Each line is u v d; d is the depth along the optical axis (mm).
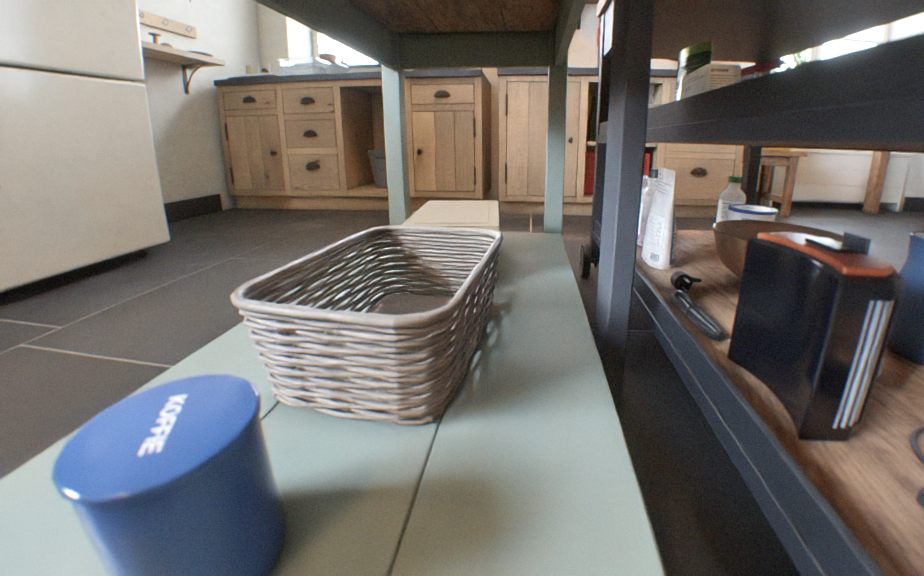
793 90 264
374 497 276
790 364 356
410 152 2265
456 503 273
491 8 858
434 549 238
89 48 1058
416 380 333
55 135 982
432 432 347
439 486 288
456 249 636
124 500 148
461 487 288
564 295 676
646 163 2251
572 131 2134
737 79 522
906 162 2533
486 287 519
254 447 209
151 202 1325
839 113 216
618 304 533
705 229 1934
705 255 900
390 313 577
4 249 863
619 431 349
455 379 391
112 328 807
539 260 880
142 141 1276
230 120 2286
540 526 256
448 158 2259
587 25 2512
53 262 989
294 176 2346
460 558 232
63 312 870
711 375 384
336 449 321
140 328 816
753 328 415
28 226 921
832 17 630
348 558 228
